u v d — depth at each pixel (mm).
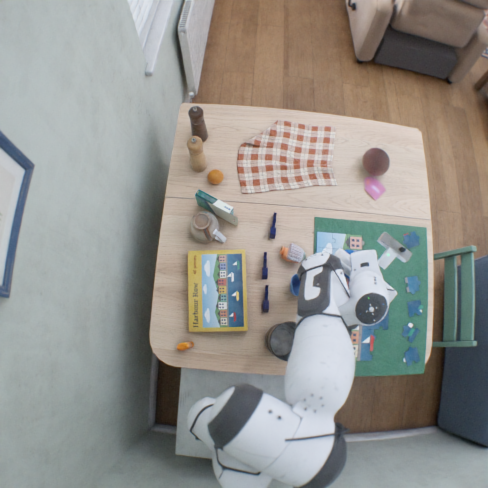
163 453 1324
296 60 2240
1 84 461
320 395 475
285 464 437
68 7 601
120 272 1206
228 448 467
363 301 726
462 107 2189
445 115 2165
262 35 2293
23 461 542
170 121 1752
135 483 976
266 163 1242
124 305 1267
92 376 961
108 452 1057
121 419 1224
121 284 1223
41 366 670
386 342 1104
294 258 1123
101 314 1039
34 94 569
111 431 1104
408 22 1722
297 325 633
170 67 1596
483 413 1240
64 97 688
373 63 2251
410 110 2164
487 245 1954
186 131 1275
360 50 2072
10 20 430
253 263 1166
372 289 734
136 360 1443
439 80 2239
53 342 731
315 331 590
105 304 1072
